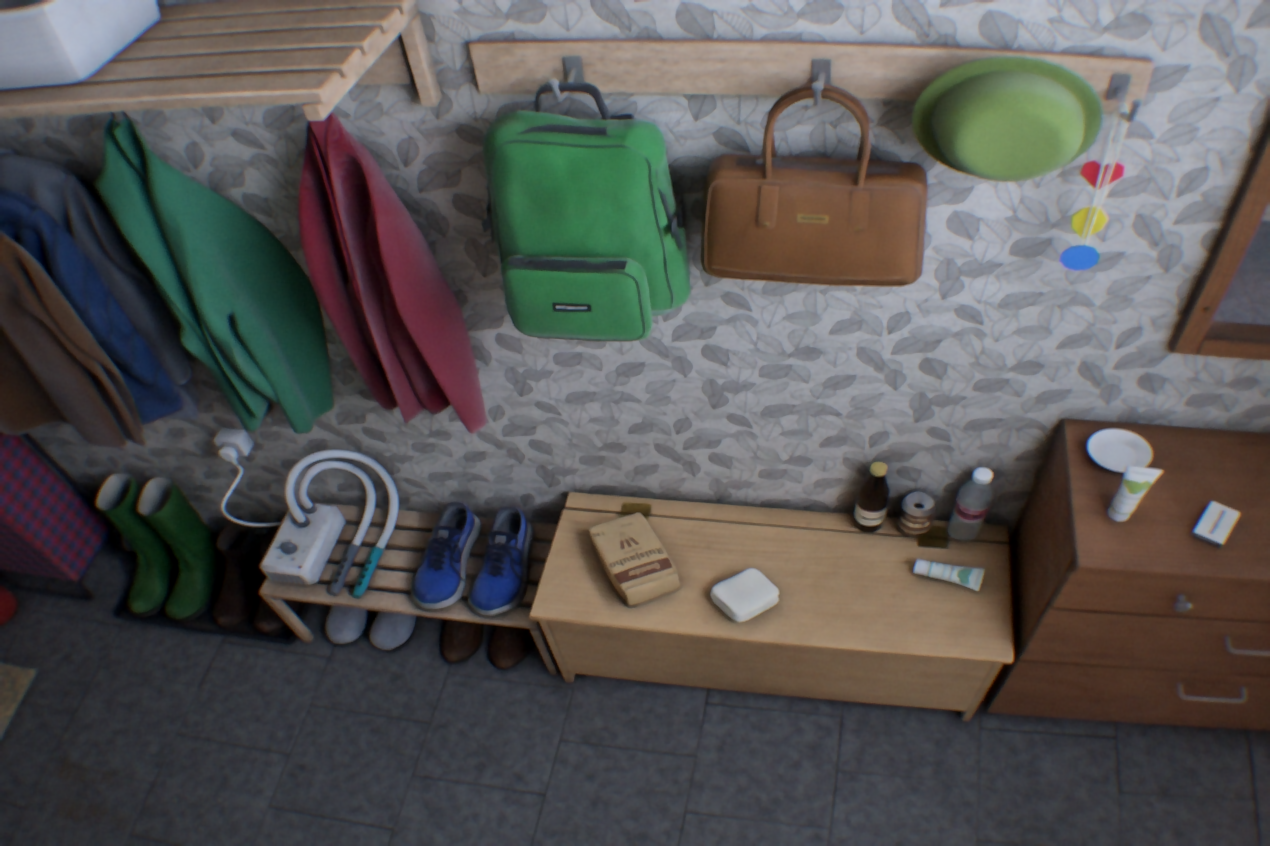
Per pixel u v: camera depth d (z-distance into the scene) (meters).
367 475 2.337
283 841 2.141
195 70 1.122
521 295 1.432
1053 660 1.890
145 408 1.932
